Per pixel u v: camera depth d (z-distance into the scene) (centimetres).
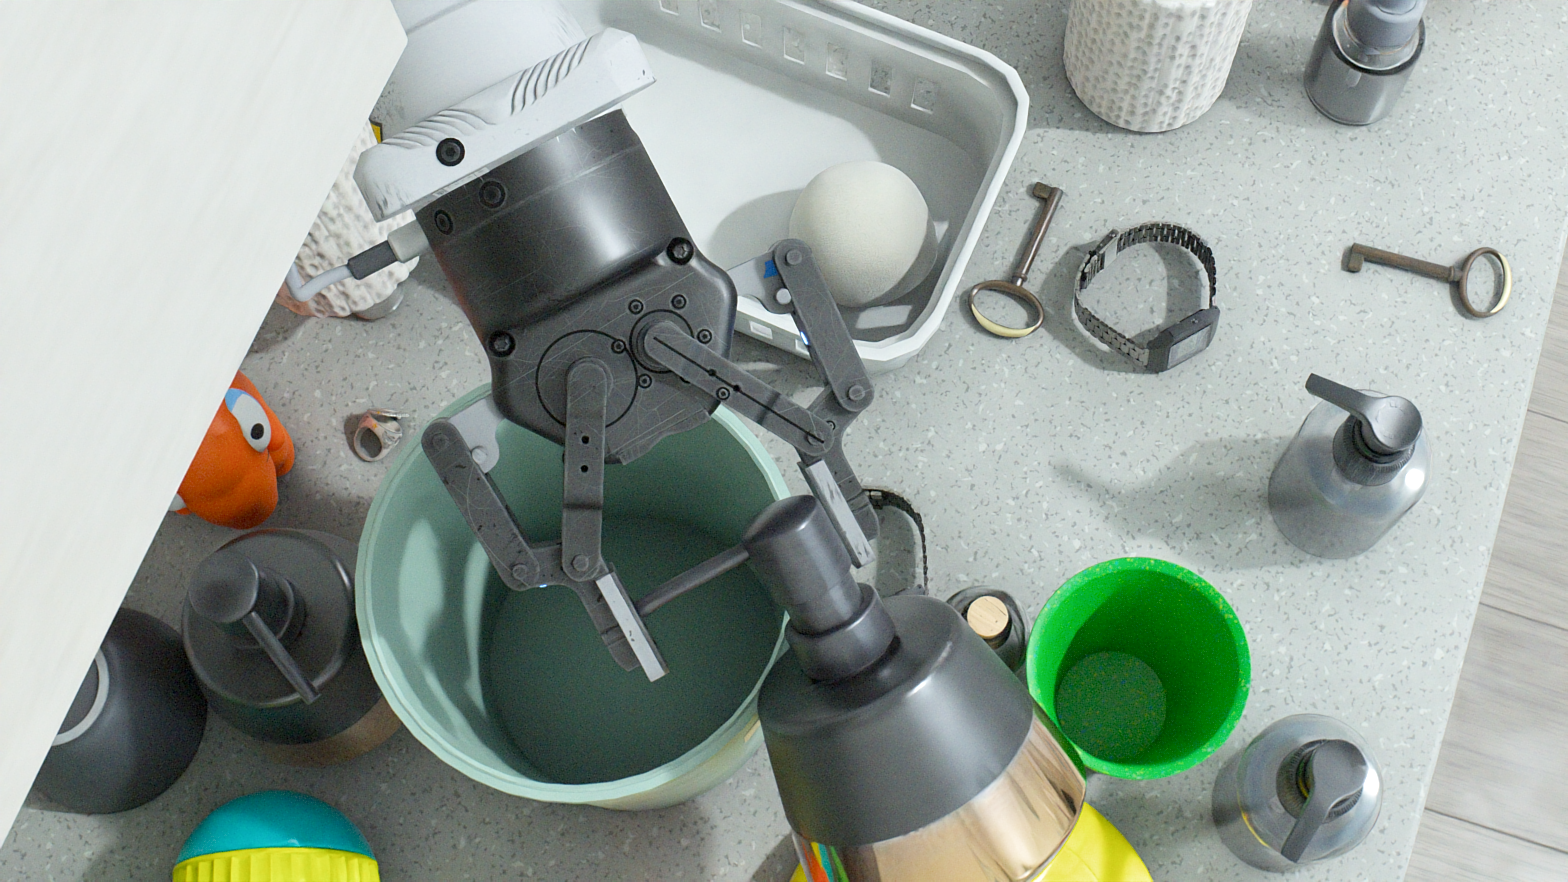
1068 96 94.7
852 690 60.2
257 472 77.1
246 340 33.5
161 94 28.2
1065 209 91.9
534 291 59.1
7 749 28.9
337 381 88.2
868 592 62.1
